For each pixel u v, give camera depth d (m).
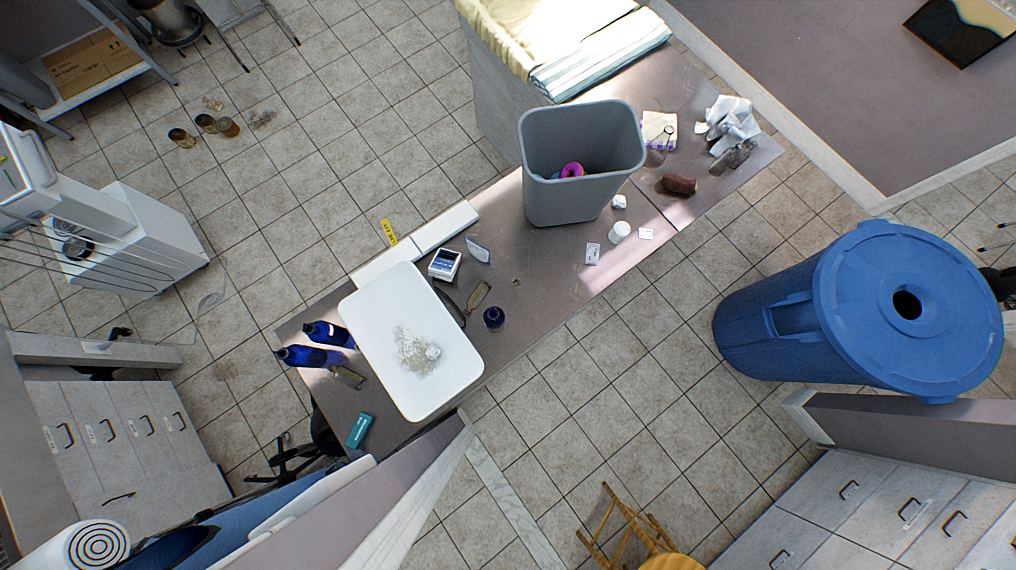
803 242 2.344
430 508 0.812
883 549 1.336
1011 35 1.542
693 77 1.549
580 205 1.204
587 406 2.085
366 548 0.509
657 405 2.087
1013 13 1.451
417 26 2.790
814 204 2.413
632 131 1.065
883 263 1.405
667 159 1.447
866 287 1.381
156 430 1.754
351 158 2.494
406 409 1.125
